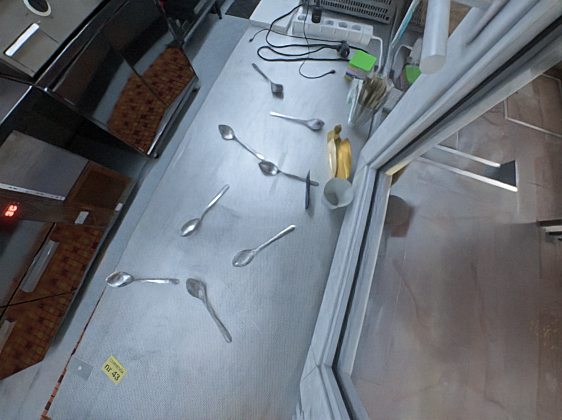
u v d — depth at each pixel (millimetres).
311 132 616
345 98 655
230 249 515
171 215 540
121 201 1225
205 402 418
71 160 879
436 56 127
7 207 702
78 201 966
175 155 592
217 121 627
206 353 447
